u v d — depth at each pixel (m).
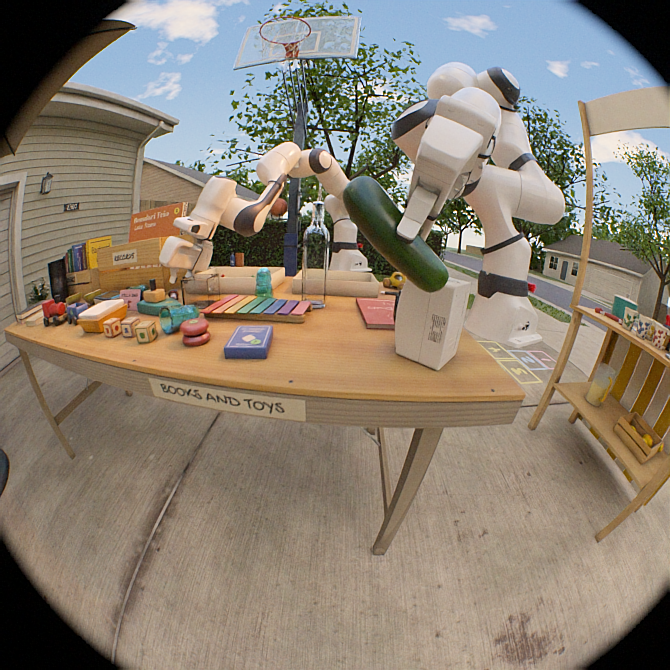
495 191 0.402
